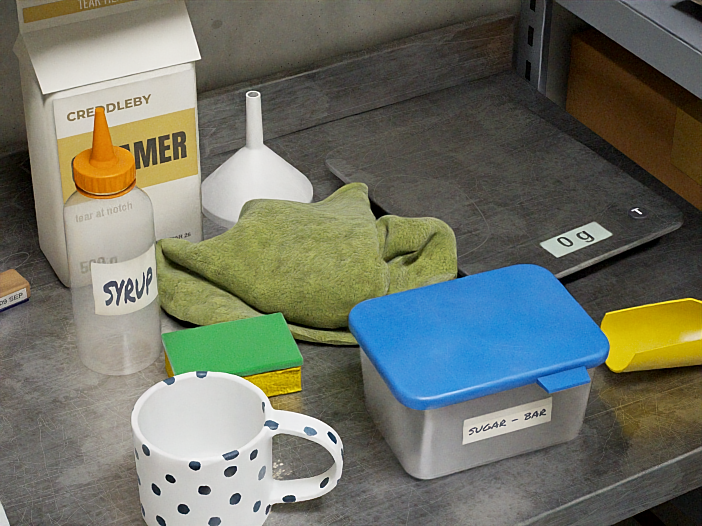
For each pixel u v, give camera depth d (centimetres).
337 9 162.6
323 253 136.5
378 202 150.2
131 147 138.3
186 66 136.7
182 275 141.0
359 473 125.3
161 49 136.0
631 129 169.8
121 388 133.0
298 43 162.2
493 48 171.4
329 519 121.5
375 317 125.9
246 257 138.5
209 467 114.6
